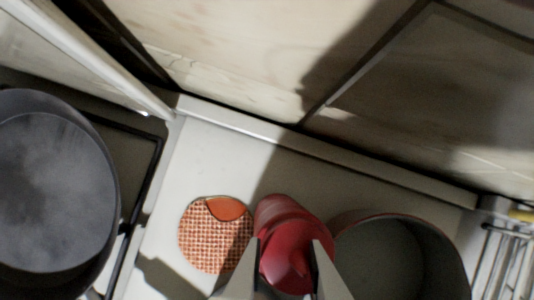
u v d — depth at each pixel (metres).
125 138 0.426
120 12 0.186
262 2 0.123
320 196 0.389
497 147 0.193
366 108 0.211
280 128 0.373
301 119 0.321
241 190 0.389
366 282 0.380
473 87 0.129
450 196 0.370
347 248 0.382
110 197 0.383
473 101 0.143
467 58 0.110
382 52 0.132
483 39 0.095
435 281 0.356
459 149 0.231
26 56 0.241
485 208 0.361
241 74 0.233
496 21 0.084
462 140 0.207
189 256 0.378
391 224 0.384
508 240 0.403
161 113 0.339
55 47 0.173
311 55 0.158
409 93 0.161
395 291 0.380
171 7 0.156
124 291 0.383
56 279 0.376
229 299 0.149
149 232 0.385
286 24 0.134
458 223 0.389
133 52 0.274
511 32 0.089
